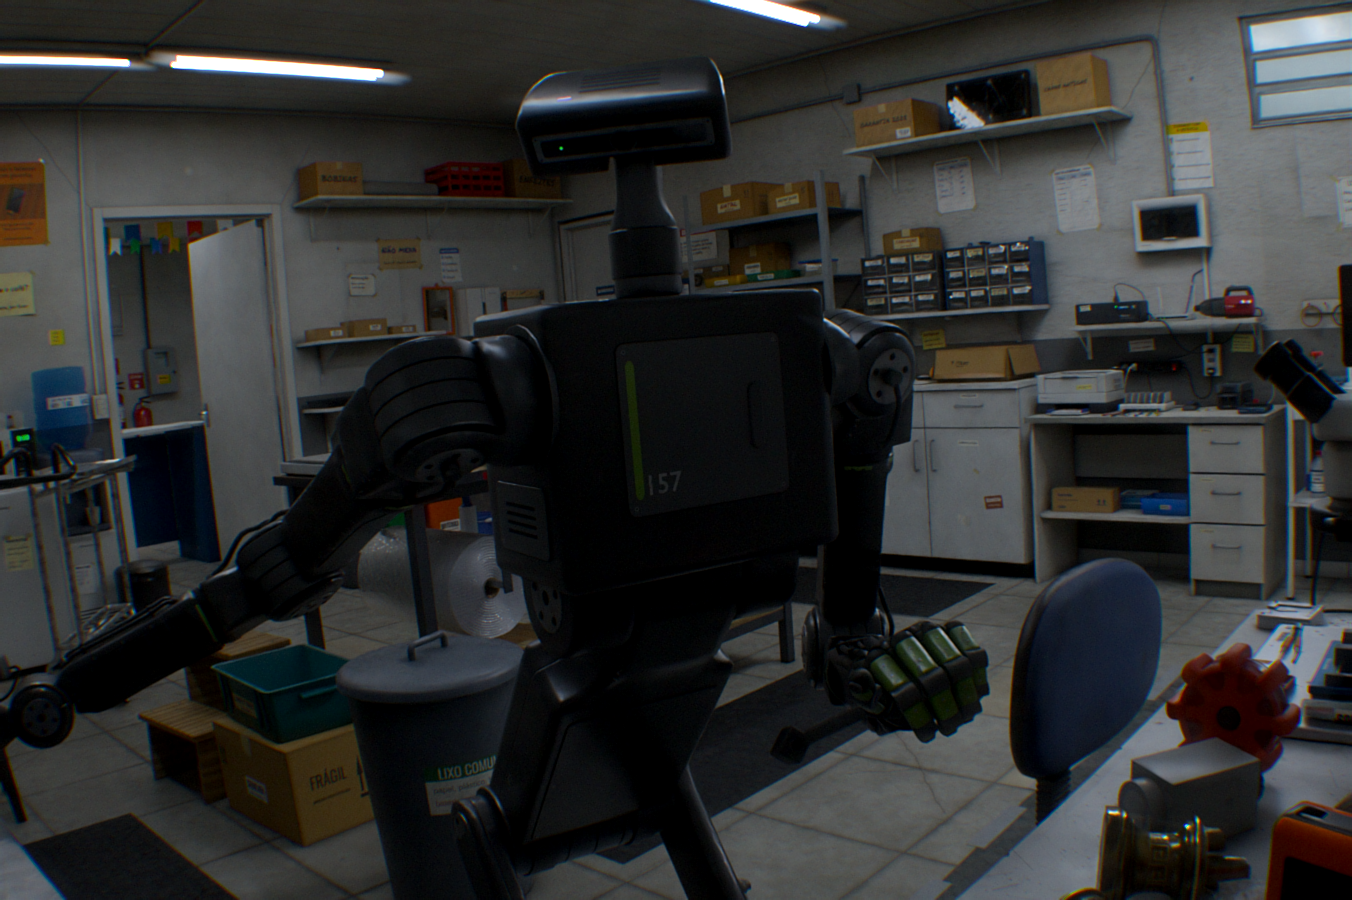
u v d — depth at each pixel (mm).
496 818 1214
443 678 2190
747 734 3280
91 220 5042
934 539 5128
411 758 2185
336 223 6106
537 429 872
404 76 5441
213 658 3326
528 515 934
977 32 5042
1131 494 4693
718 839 1295
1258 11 4103
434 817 2206
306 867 2535
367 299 6275
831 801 2744
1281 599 4028
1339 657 885
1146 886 580
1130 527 4886
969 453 4942
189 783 3111
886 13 5004
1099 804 748
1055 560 4875
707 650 1067
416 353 841
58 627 4477
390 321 6395
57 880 2419
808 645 1170
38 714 929
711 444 944
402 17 4440
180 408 10827
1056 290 4986
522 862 1211
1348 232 4012
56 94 4672
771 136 5981
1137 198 4641
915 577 5112
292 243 5904
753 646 4239
